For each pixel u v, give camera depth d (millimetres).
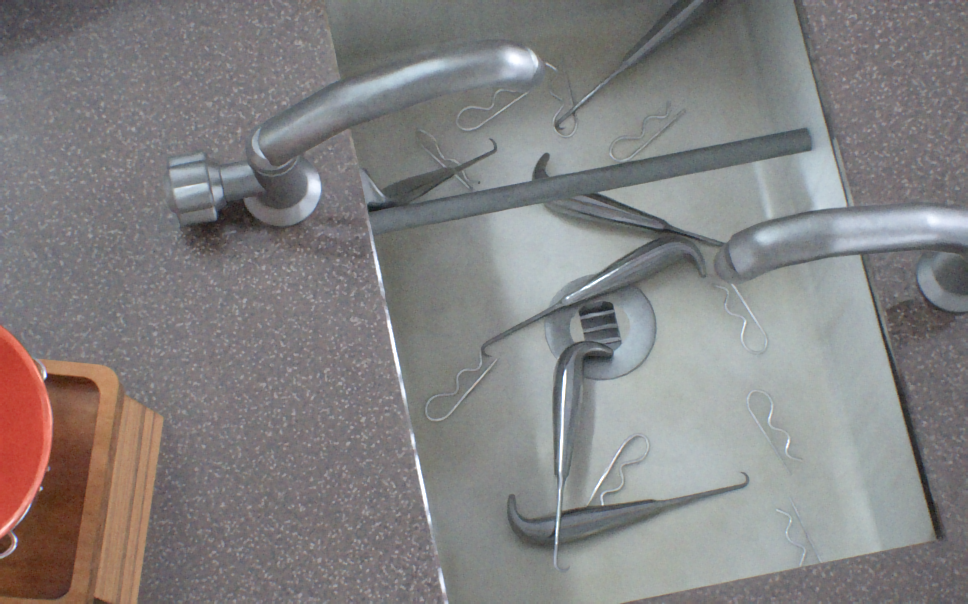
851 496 1718
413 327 1758
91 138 1569
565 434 1711
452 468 1728
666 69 1814
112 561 1454
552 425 1721
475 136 1800
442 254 1774
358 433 1514
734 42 1816
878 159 1564
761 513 1720
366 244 1549
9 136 1569
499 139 1799
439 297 1765
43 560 1428
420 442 1730
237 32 1590
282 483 1505
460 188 1789
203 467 1508
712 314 1761
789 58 1684
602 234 1780
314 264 1545
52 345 1530
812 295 1751
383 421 1516
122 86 1579
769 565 1709
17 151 1567
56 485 1440
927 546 1494
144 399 1520
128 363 1527
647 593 1703
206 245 1549
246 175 1514
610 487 1726
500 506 1721
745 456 1732
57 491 1439
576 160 1795
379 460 1509
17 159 1565
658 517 1719
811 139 1664
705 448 1734
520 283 1769
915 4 1594
